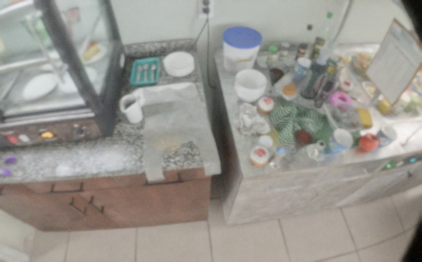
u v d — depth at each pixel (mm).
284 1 993
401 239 1301
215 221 1474
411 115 947
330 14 928
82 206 993
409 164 945
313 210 1311
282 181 852
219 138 1289
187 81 995
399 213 1424
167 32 1068
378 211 1454
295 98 972
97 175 726
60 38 471
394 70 749
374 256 1265
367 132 783
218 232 1429
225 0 971
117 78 891
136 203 1018
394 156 784
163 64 1078
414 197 1484
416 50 616
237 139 839
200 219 1342
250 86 950
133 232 1435
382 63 808
